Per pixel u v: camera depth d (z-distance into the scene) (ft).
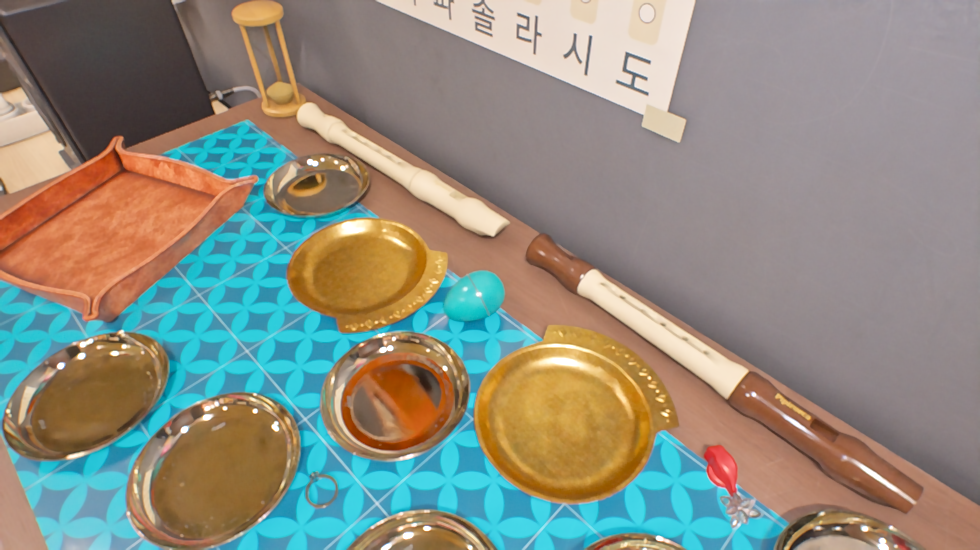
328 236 1.748
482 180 1.975
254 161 2.085
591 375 1.403
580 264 1.566
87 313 1.431
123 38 2.241
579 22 1.336
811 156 1.113
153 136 2.514
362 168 1.991
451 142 1.993
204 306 1.578
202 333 1.510
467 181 2.047
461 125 1.898
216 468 1.239
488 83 1.690
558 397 1.363
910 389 1.216
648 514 1.168
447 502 1.186
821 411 1.342
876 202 1.069
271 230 1.808
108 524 1.156
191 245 1.718
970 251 0.998
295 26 2.387
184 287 1.631
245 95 3.264
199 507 1.179
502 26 1.521
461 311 1.463
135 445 1.280
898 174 1.018
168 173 1.954
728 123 1.203
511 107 1.672
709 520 1.159
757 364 1.495
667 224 1.470
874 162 1.036
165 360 1.404
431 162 2.160
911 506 1.107
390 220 1.771
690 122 1.267
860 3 0.927
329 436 1.295
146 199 1.897
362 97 2.286
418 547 1.121
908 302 1.123
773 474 1.232
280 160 2.090
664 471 1.233
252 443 1.281
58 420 1.324
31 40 2.039
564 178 1.664
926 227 1.029
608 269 1.733
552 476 1.222
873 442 1.285
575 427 1.306
